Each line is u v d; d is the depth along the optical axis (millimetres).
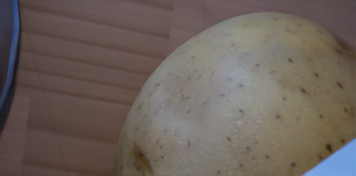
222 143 97
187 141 100
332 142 95
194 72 106
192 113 102
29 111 140
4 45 130
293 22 108
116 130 145
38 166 141
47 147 141
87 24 142
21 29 139
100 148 144
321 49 103
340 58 104
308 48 102
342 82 101
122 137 118
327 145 95
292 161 94
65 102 142
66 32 141
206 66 104
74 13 142
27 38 139
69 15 141
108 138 144
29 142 140
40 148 141
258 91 97
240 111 97
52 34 141
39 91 140
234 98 98
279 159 94
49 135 141
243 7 151
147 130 108
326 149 95
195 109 102
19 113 139
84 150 143
